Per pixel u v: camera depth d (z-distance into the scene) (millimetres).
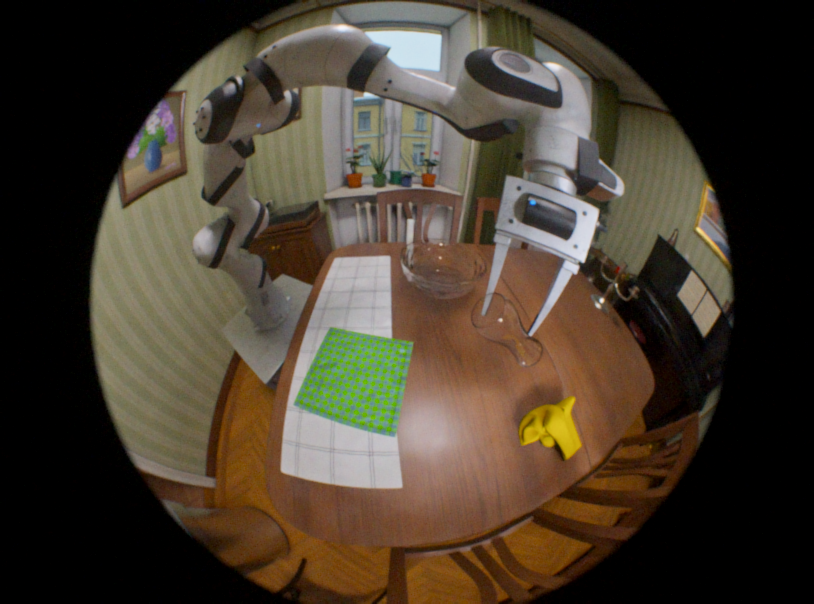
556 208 133
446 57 599
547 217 141
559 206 132
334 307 463
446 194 774
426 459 226
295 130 818
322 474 186
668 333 391
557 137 93
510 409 285
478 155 1148
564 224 133
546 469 180
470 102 116
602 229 126
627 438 201
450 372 349
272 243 1128
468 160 1185
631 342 374
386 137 1258
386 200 774
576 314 484
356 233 1723
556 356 368
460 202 789
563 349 382
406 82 133
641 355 319
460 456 228
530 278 620
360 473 200
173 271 404
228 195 211
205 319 687
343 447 230
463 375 344
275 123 158
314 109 731
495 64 52
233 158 163
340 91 814
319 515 126
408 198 785
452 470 210
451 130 1137
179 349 430
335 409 277
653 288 635
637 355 324
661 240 458
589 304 531
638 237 855
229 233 276
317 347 371
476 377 340
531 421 250
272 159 932
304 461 196
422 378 338
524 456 211
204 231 217
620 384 268
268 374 383
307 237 1159
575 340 403
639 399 205
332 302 476
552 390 303
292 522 98
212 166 135
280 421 239
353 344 384
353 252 682
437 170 1555
